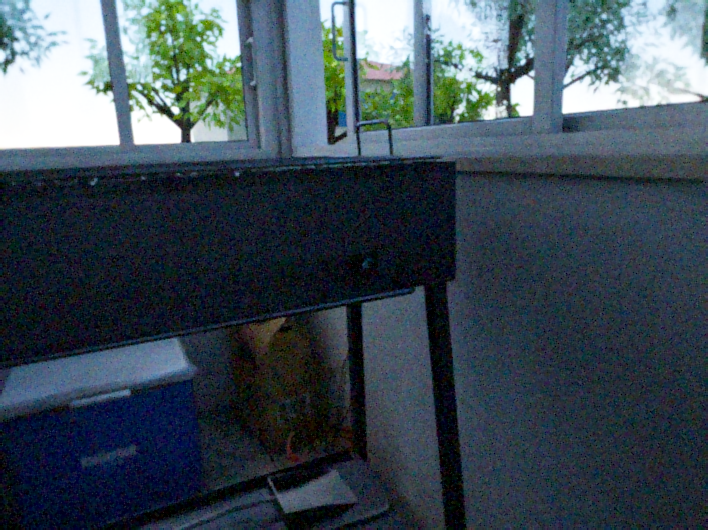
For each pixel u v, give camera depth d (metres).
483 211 0.772
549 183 0.649
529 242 0.694
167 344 1.335
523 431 0.755
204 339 1.588
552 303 0.671
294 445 1.224
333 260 0.585
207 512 0.877
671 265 0.520
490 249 0.768
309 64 1.524
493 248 0.762
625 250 0.565
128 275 0.495
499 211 0.740
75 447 1.105
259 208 0.540
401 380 1.081
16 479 1.077
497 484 0.828
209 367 1.611
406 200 0.617
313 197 0.564
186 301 0.524
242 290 0.544
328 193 0.571
